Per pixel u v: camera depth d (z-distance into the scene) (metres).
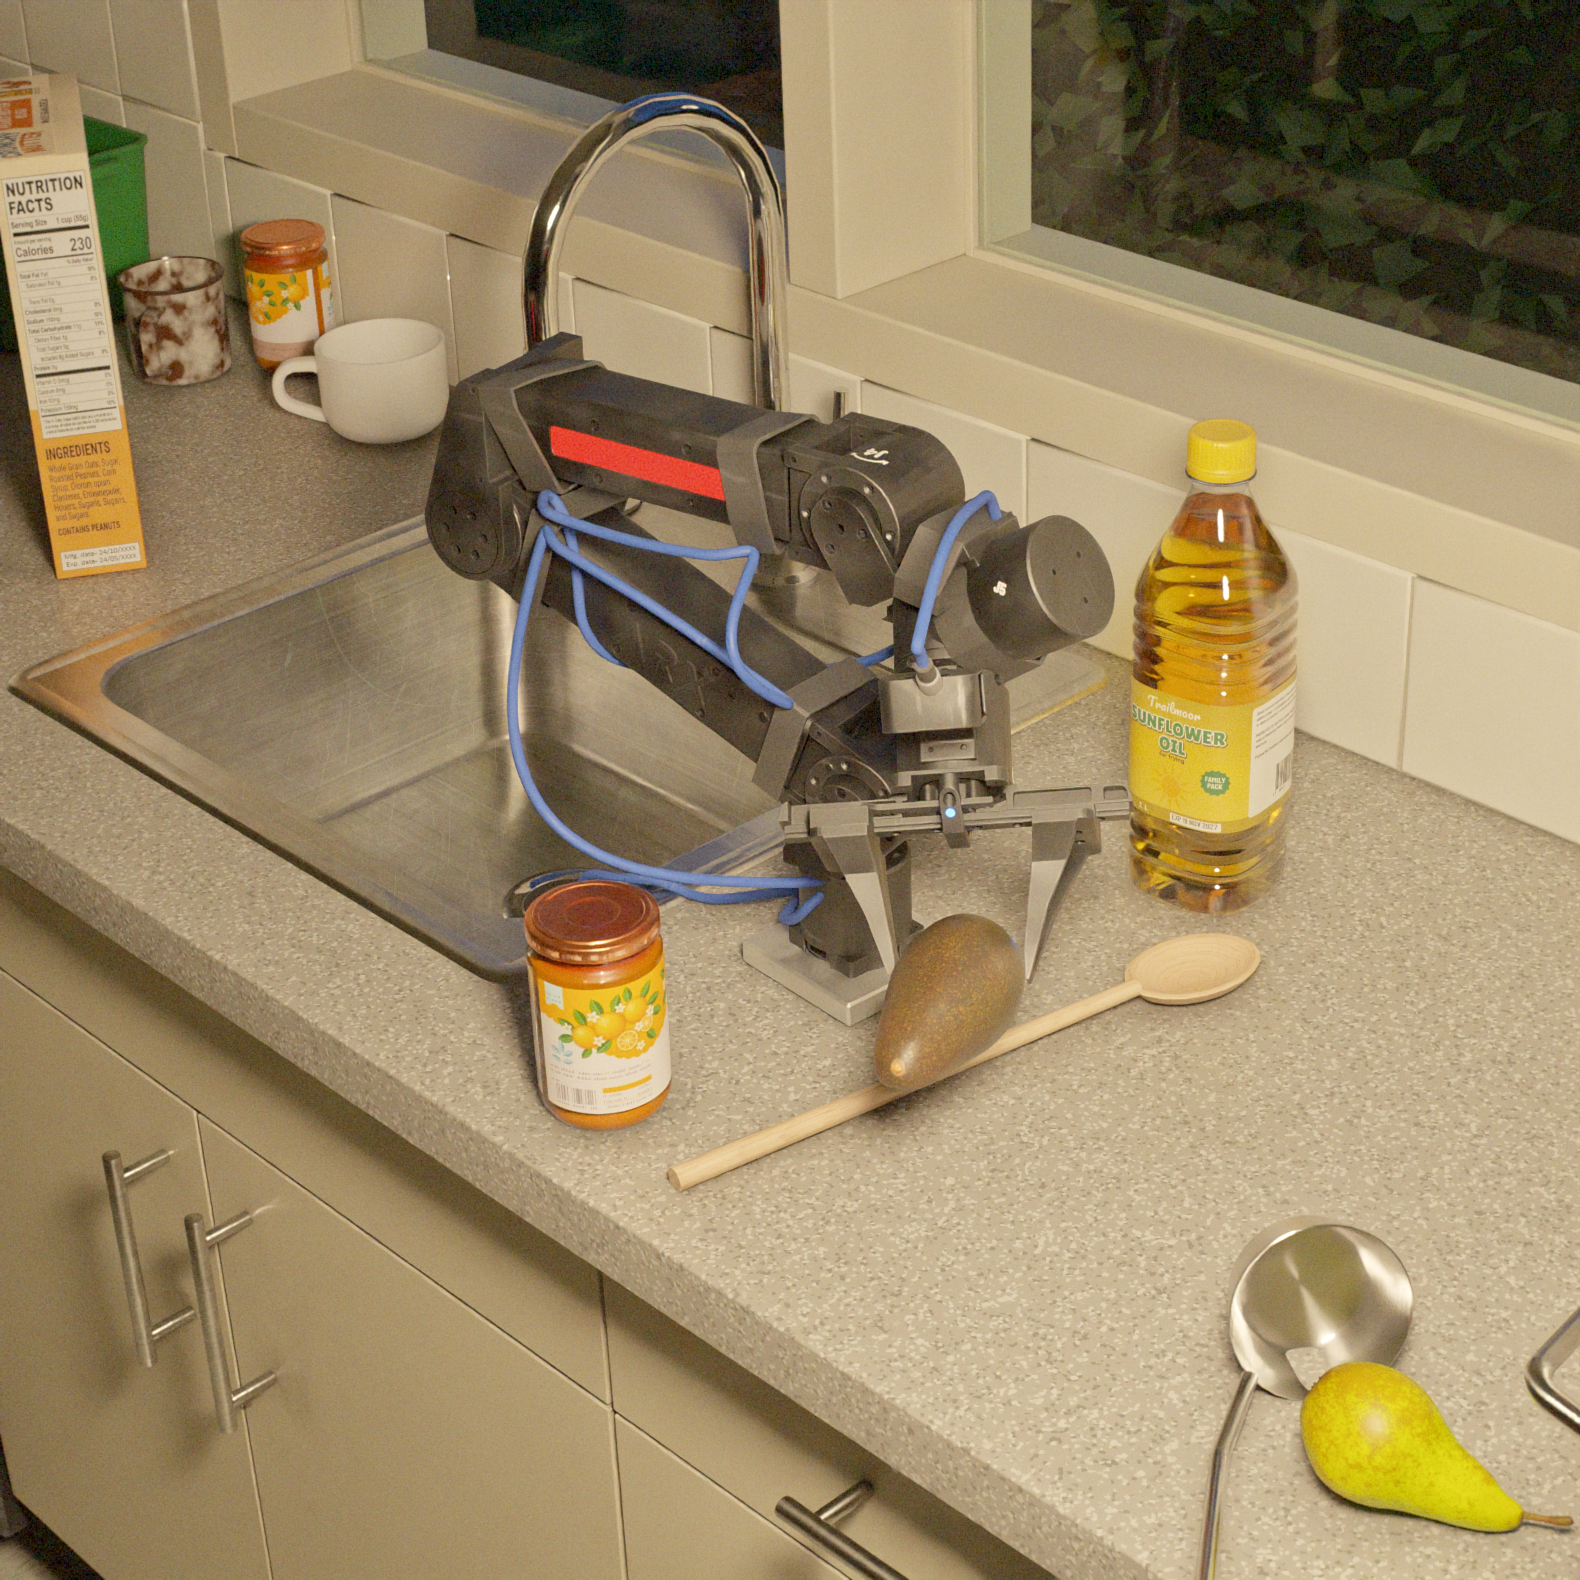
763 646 1.621
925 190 2.088
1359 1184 1.487
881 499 1.487
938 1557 1.455
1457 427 1.843
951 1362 1.382
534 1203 1.536
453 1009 1.650
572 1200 1.506
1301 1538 1.275
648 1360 1.591
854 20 1.987
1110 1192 1.489
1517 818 1.788
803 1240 1.464
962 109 2.086
